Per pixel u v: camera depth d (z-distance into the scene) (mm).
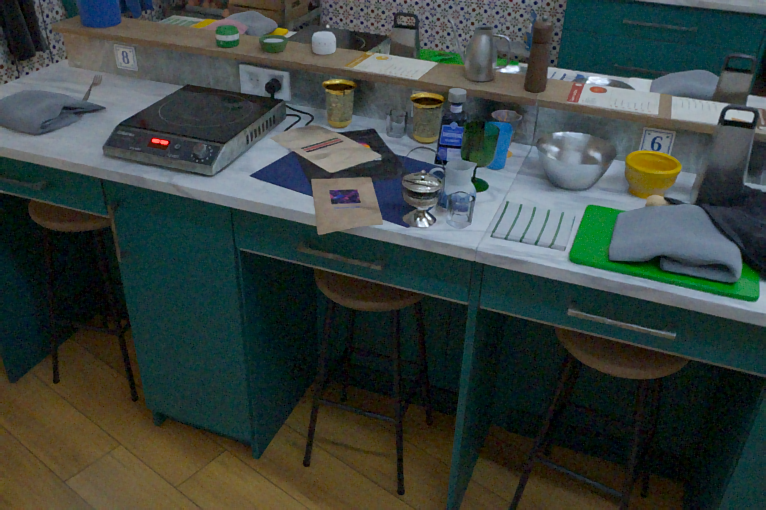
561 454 2217
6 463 2149
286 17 4006
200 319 1930
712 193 1612
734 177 1584
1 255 2259
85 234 2381
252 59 2045
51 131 1911
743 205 1593
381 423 2310
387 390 2396
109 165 1751
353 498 2067
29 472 2123
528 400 2212
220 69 2131
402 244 1529
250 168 1752
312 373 2440
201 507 2032
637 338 1472
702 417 2015
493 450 2225
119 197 1818
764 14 3189
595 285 1408
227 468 2148
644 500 2080
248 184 1683
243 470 2143
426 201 1497
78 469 2135
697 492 1886
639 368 1590
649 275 1383
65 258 2523
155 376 2124
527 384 2185
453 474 1865
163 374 2105
